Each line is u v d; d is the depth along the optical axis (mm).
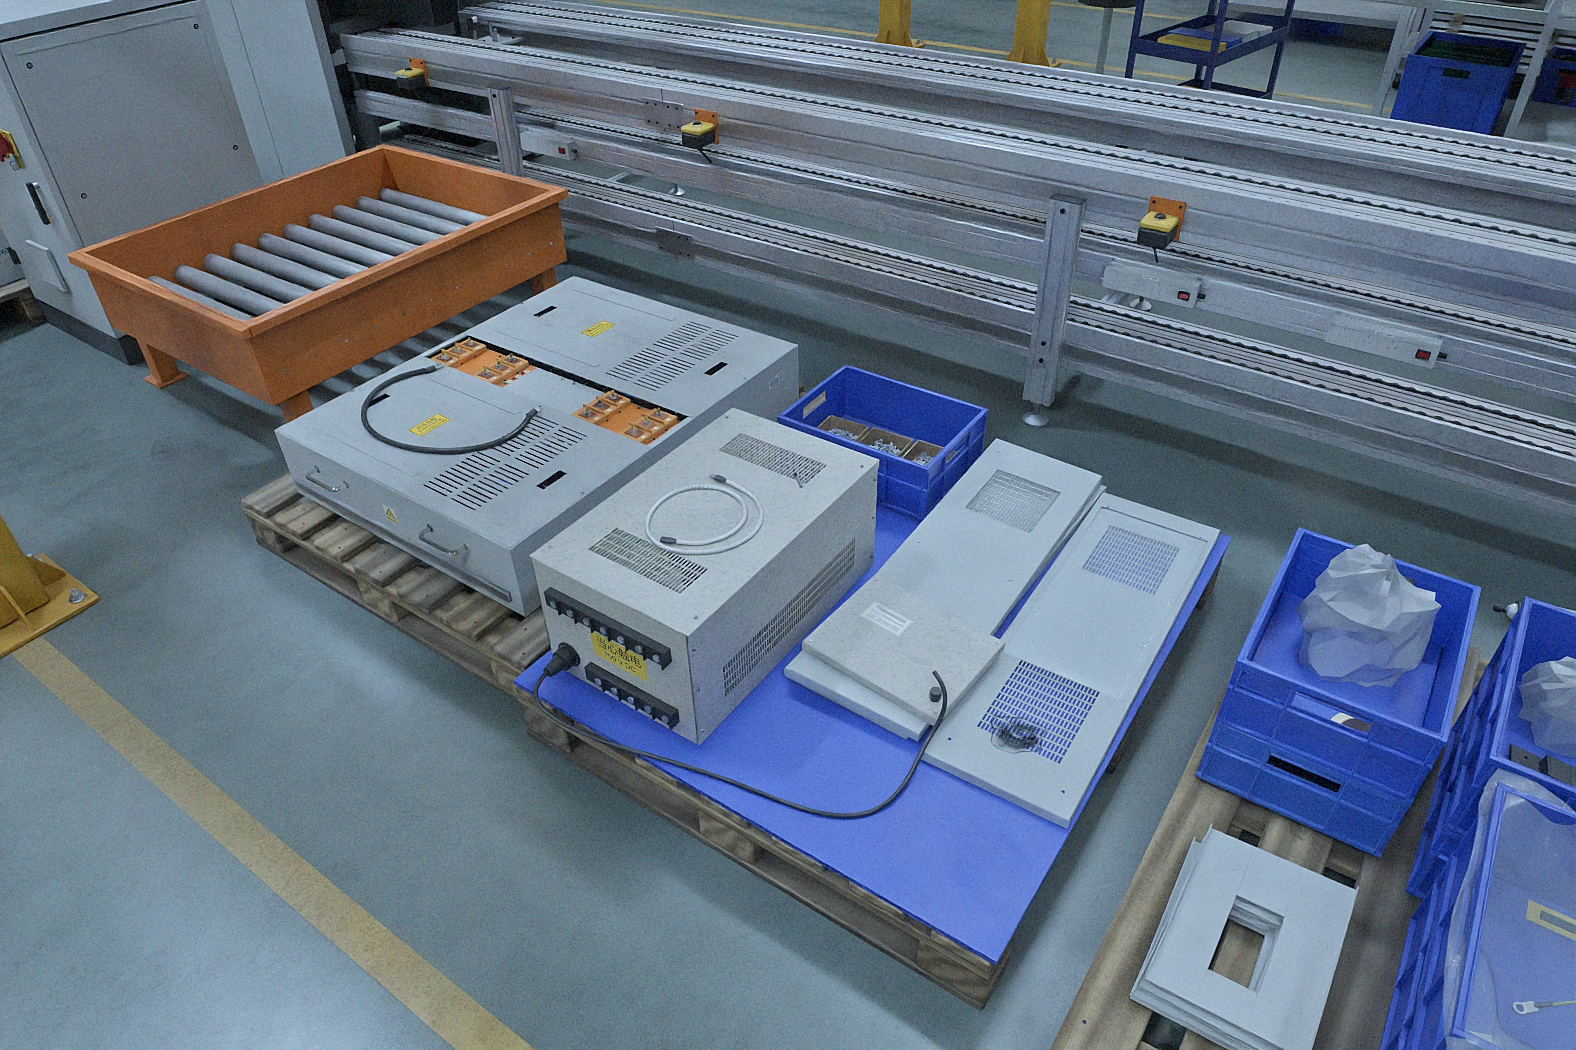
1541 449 2206
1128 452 2782
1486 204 2543
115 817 1885
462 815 1881
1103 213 2515
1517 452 2233
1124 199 2459
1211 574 2147
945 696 1757
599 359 2591
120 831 1860
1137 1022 1411
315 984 1622
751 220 3390
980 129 2769
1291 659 1749
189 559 2495
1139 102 2957
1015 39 5924
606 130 4219
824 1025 1559
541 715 1948
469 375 2541
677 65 3786
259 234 3351
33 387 3209
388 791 1927
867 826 1669
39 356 3378
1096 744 1766
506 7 4244
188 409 3073
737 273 3314
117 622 2317
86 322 3326
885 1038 1541
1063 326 2715
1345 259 2239
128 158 3082
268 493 2470
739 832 1720
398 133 5241
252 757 1997
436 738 2029
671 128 3154
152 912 1727
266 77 4095
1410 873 1571
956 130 2764
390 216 3501
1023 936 1669
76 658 2225
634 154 3304
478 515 2079
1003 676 1899
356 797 1917
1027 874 1592
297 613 2331
